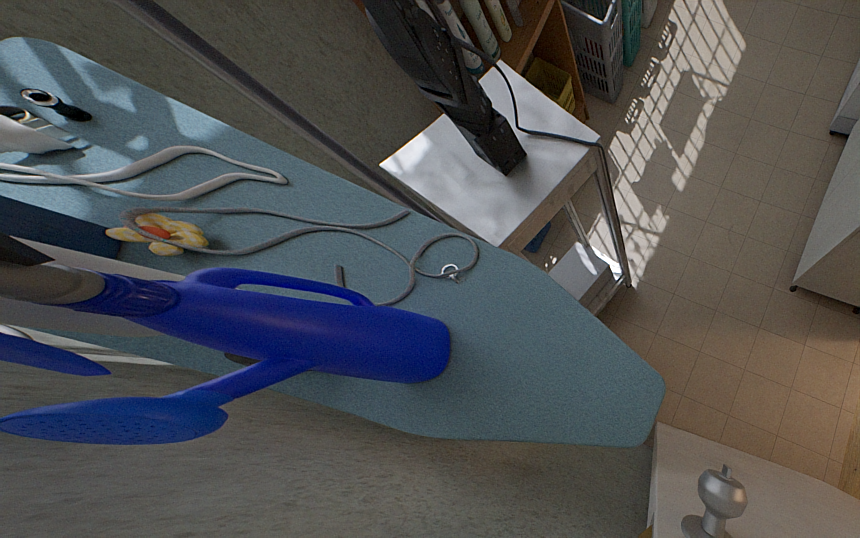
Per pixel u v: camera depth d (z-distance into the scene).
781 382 1.256
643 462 0.871
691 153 1.547
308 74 0.889
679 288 1.358
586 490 0.499
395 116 1.040
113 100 0.455
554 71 1.412
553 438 0.368
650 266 1.384
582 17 1.313
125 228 0.402
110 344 0.388
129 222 0.393
